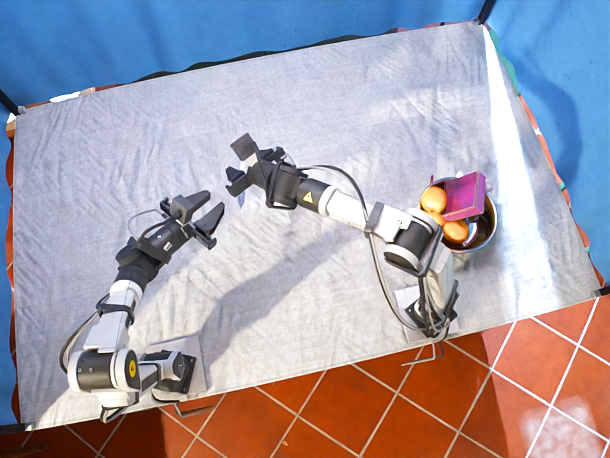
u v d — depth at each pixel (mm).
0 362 1032
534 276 1158
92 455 1814
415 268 765
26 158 1277
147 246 856
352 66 1376
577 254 1177
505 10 1335
